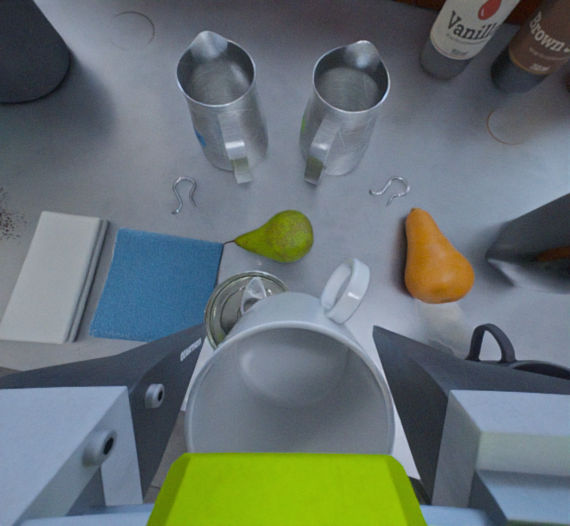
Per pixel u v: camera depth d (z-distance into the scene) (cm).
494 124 39.1
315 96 26.7
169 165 36.0
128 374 7.4
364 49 28.0
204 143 31.6
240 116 27.7
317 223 35.0
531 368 26.0
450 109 39.4
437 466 7.4
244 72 29.6
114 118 37.2
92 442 5.5
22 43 32.5
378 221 35.3
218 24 41.2
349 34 41.7
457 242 35.1
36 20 33.6
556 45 33.4
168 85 38.6
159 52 39.7
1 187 34.5
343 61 28.8
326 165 34.0
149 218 34.3
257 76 39.5
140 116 37.4
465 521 5.6
